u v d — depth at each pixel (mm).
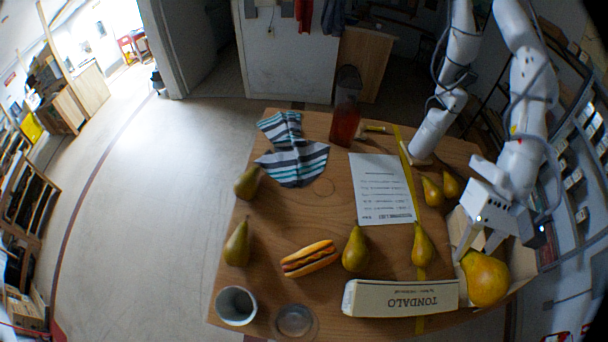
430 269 446
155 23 1356
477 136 1589
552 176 628
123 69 3555
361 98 2166
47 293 594
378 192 604
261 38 1584
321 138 740
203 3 1876
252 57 1769
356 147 716
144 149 1780
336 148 712
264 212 568
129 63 3725
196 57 2232
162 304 959
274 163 666
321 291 439
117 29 2960
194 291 1051
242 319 341
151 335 797
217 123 1969
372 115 2063
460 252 209
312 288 444
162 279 1068
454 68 367
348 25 1499
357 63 1803
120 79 3136
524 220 103
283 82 1995
